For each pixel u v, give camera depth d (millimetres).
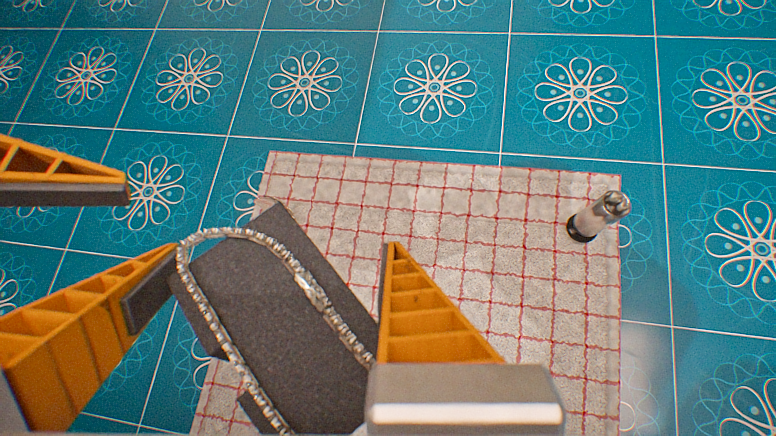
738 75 469
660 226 426
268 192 498
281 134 527
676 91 473
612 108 476
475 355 87
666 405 373
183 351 452
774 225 411
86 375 98
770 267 399
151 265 124
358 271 450
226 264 127
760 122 447
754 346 379
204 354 447
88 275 499
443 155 486
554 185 452
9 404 77
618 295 406
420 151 492
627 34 506
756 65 470
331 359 117
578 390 384
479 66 520
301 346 119
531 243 435
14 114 605
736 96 461
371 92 529
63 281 501
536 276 423
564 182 452
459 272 435
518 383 68
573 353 395
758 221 414
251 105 549
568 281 417
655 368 384
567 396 384
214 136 541
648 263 416
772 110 450
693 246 415
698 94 468
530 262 428
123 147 556
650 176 444
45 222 533
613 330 396
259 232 132
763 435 356
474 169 471
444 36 543
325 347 119
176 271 133
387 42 552
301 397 114
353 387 115
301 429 111
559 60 507
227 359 129
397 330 96
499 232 443
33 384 84
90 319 99
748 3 497
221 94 562
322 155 505
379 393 67
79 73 613
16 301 501
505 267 430
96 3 660
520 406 64
